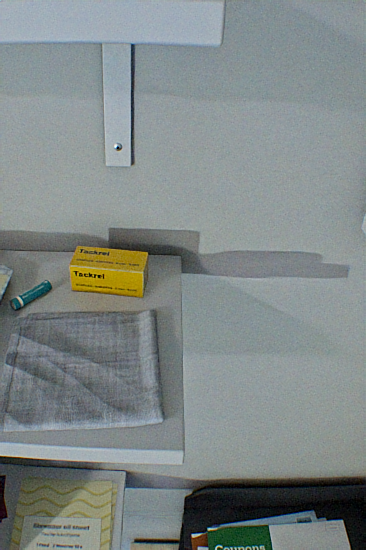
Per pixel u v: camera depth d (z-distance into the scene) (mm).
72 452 334
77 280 459
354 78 408
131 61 402
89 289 464
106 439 338
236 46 394
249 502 810
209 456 762
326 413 696
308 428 719
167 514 889
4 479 757
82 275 455
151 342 402
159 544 948
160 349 411
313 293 557
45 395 361
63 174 466
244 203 486
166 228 504
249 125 437
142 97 421
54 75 408
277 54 397
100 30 170
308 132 440
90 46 393
